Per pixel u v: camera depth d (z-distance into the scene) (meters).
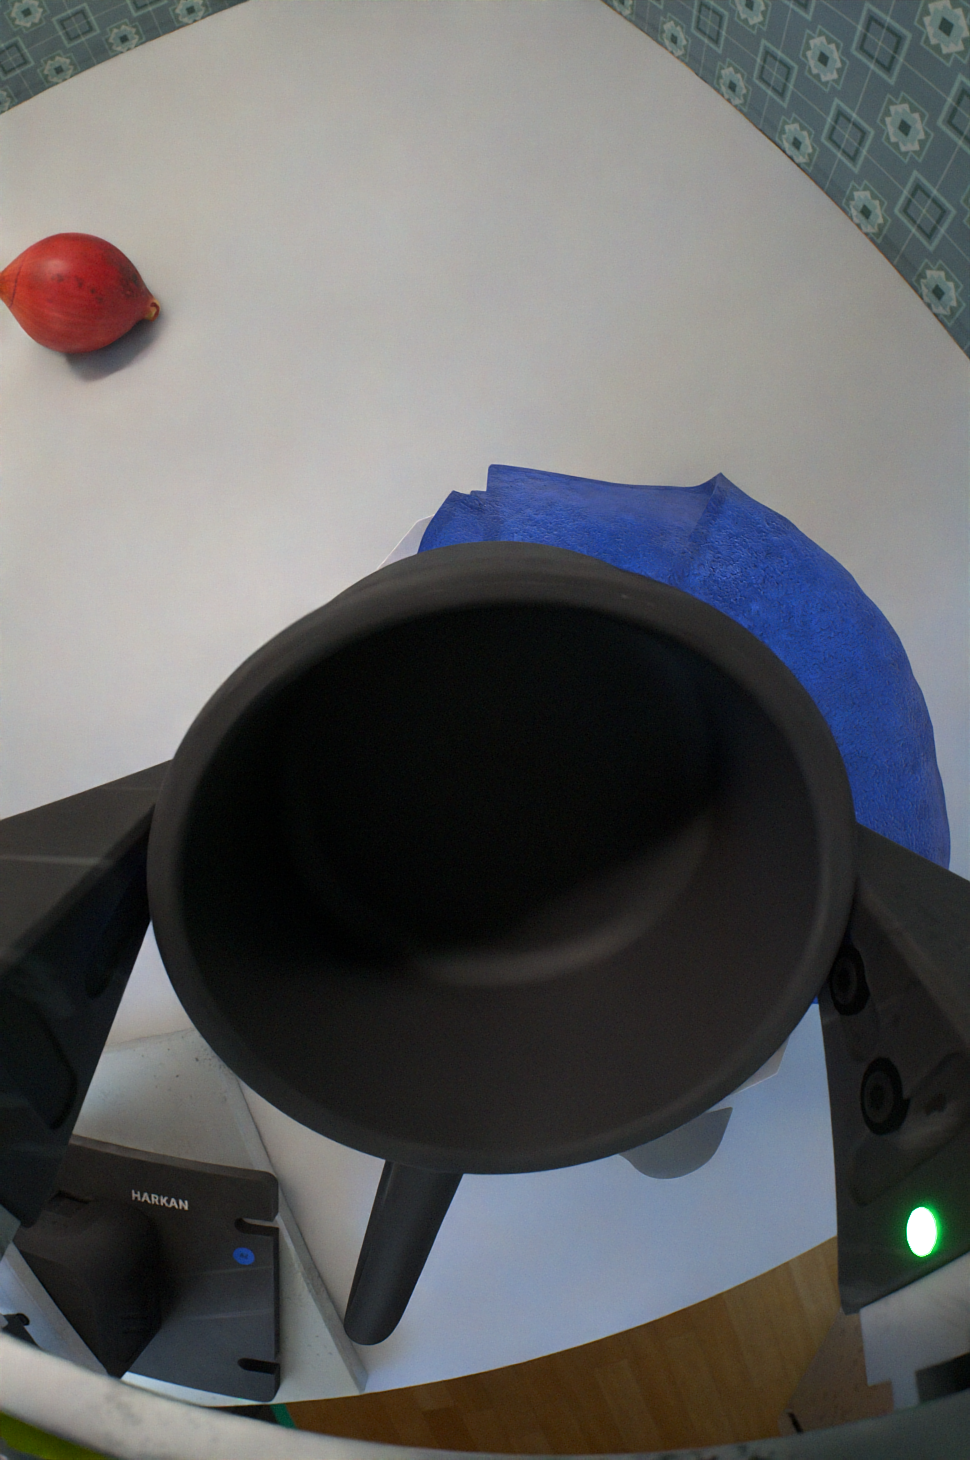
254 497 0.359
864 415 0.304
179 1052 0.241
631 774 0.095
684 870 0.090
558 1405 0.501
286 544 0.345
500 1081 0.072
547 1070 0.072
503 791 0.099
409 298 0.390
